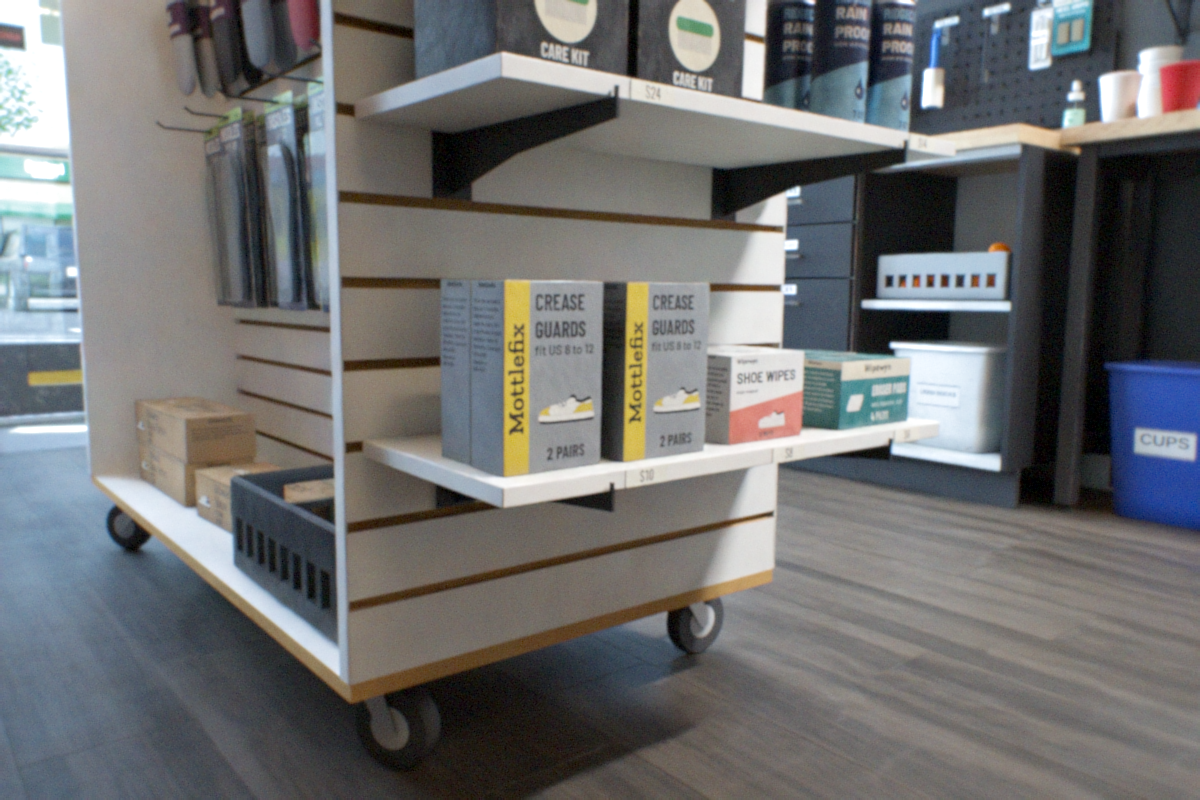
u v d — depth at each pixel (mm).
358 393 846
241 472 1481
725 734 1081
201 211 1911
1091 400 2427
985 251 2656
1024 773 1003
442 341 757
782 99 964
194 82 1723
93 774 986
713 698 1176
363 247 835
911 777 991
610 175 1006
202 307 1931
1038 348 2218
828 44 906
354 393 844
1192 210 2274
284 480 1238
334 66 802
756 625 1434
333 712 1129
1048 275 2212
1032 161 2109
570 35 688
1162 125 1945
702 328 797
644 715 1127
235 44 1605
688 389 795
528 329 691
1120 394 2131
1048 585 1649
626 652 1323
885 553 1839
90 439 1825
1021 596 1587
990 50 2621
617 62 720
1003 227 2610
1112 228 2401
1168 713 1153
